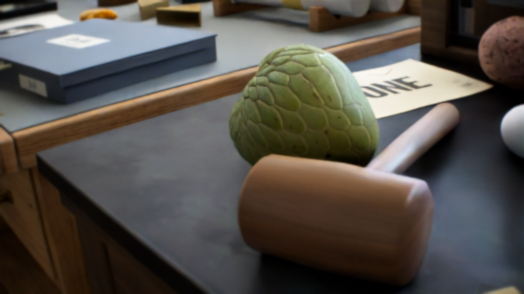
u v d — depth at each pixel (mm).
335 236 304
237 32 1010
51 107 672
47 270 716
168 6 1263
